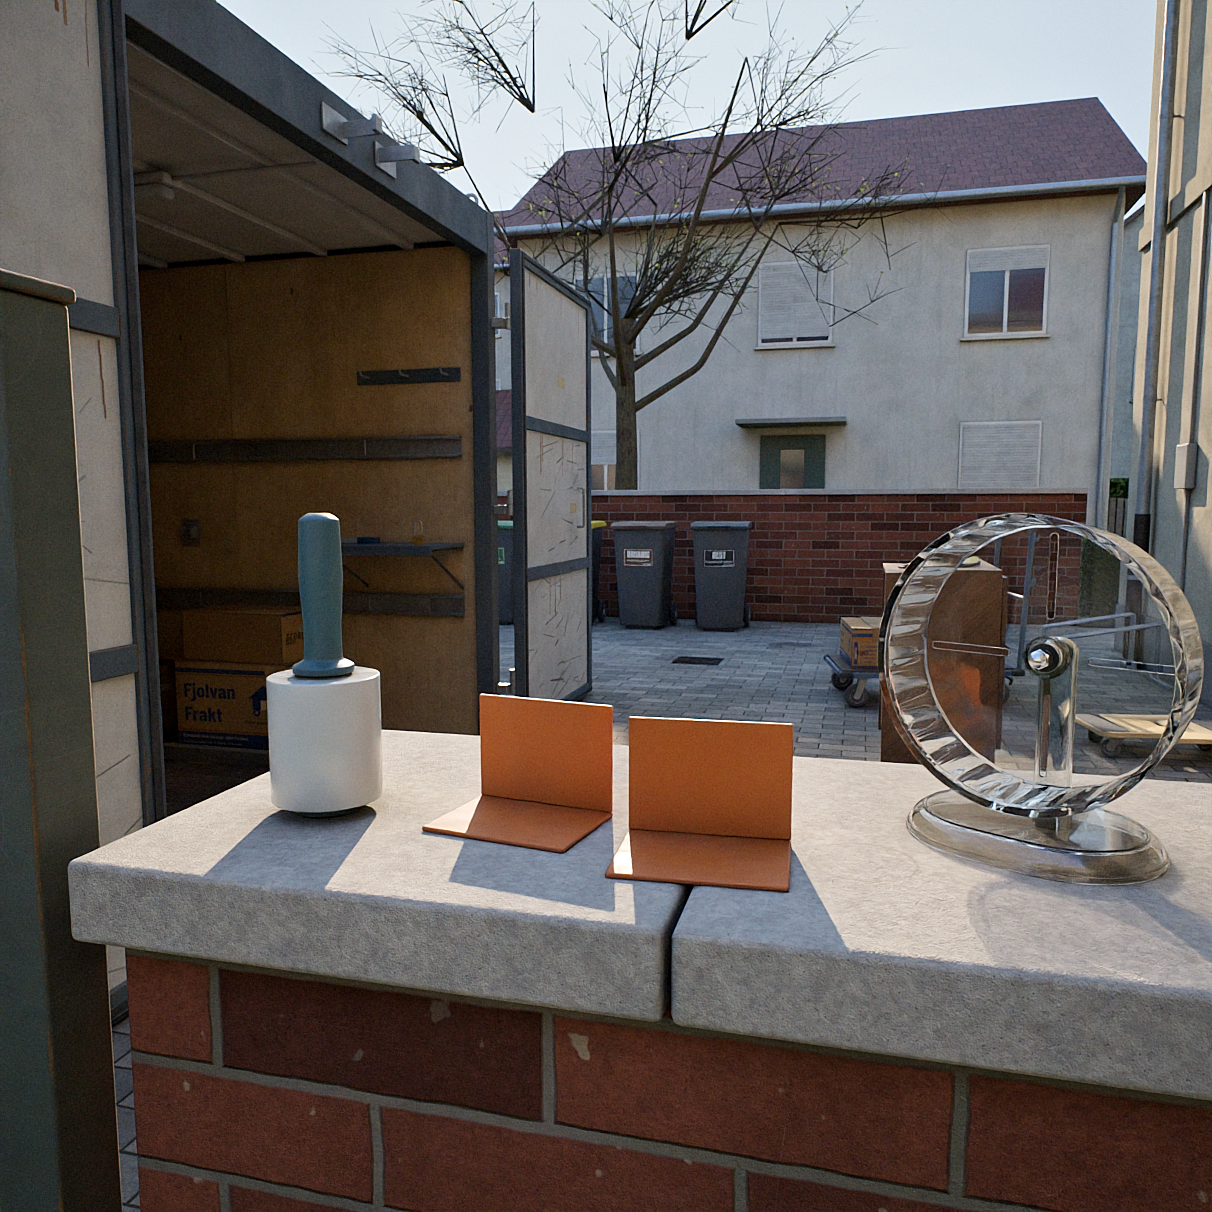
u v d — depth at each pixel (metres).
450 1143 0.648
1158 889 0.618
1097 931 0.558
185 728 4.272
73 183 1.825
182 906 0.649
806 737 4.424
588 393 5.201
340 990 0.658
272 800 0.760
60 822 0.696
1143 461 6.093
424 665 4.382
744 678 5.925
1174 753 4.128
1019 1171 0.551
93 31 1.862
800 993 0.543
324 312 4.326
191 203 3.626
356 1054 0.660
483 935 0.591
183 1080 0.702
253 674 4.158
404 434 4.287
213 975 0.685
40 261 1.758
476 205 3.952
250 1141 0.692
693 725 0.702
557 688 4.850
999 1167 0.554
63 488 0.690
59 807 0.695
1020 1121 0.548
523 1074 0.628
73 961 0.711
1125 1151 0.535
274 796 0.755
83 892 0.669
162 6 2.185
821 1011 0.541
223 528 4.582
